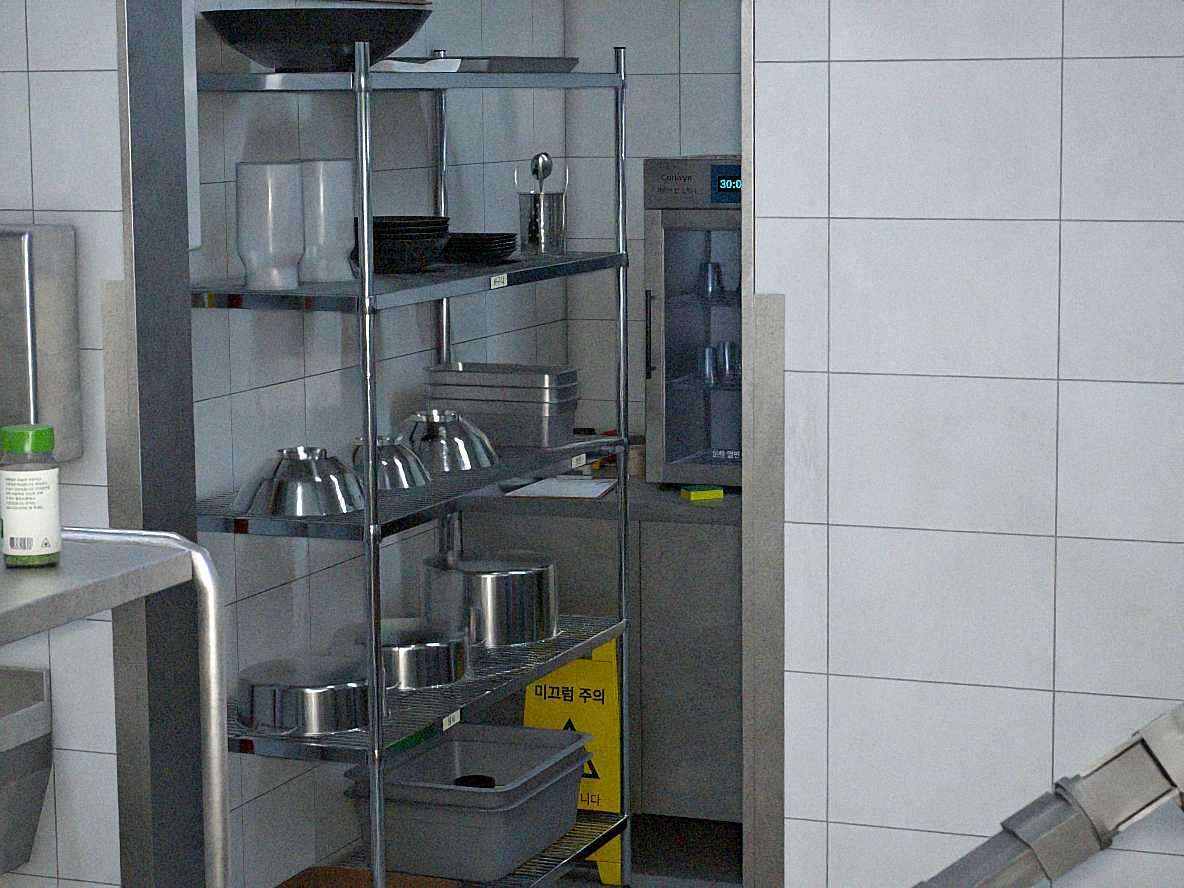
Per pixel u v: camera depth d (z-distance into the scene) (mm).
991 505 3399
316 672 4883
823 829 3538
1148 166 3273
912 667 3465
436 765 5815
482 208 6100
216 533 5011
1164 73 3252
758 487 3509
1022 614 3402
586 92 6515
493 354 6192
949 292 3384
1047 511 3373
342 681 4807
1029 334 3353
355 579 5566
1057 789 1491
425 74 4743
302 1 5246
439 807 5346
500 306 6219
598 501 5900
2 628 2178
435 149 5851
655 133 6464
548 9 6419
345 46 4688
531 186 6364
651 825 6432
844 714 3507
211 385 4971
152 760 3913
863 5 3378
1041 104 3311
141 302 3834
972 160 3352
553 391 5555
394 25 4706
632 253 6525
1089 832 1469
